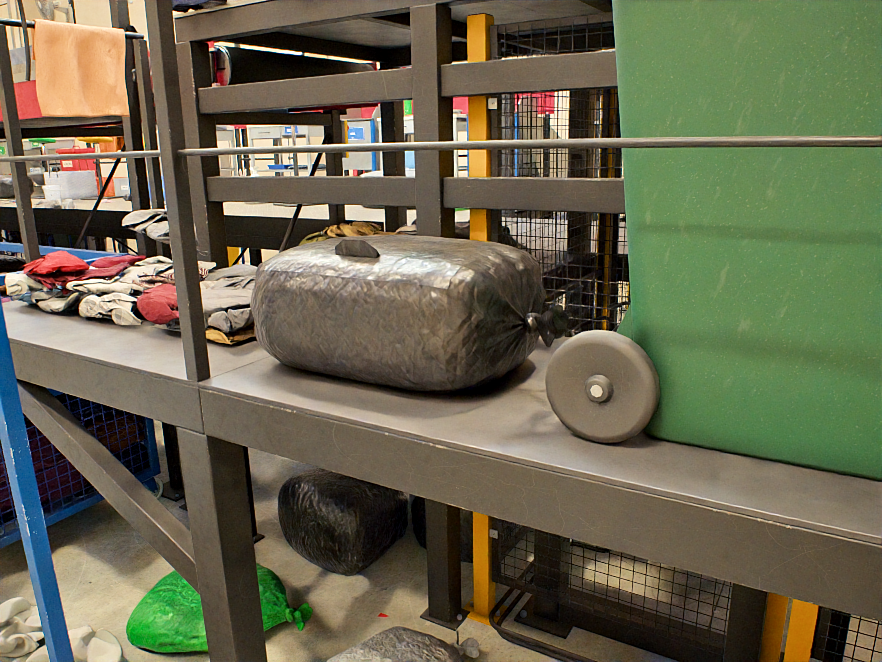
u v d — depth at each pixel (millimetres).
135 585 2720
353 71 3433
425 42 1973
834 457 1066
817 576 955
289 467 3723
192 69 2483
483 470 1215
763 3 942
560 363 1209
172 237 1507
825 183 967
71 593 2669
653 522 1069
